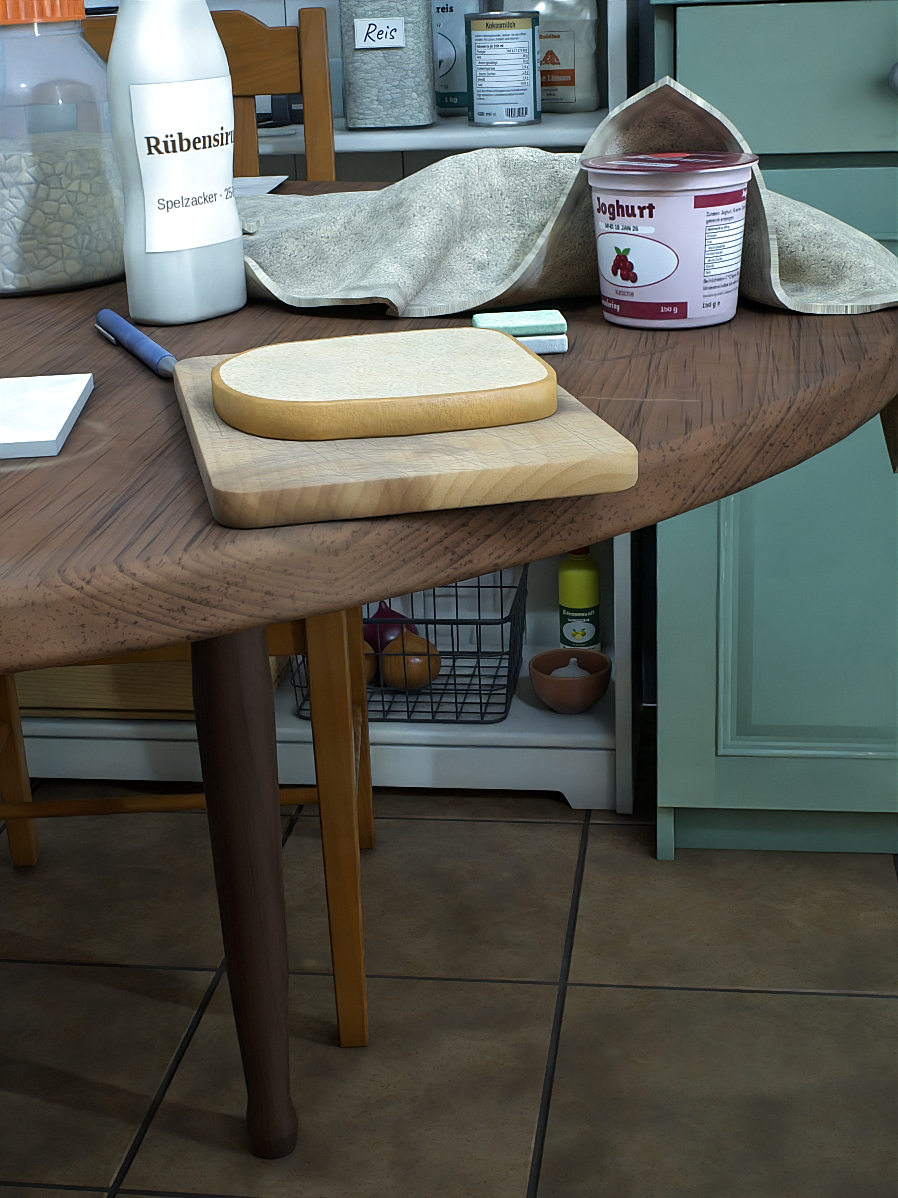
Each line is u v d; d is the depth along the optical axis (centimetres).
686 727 180.5
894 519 170.4
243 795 131.7
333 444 55.8
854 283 79.4
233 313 84.7
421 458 53.8
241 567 50.5
